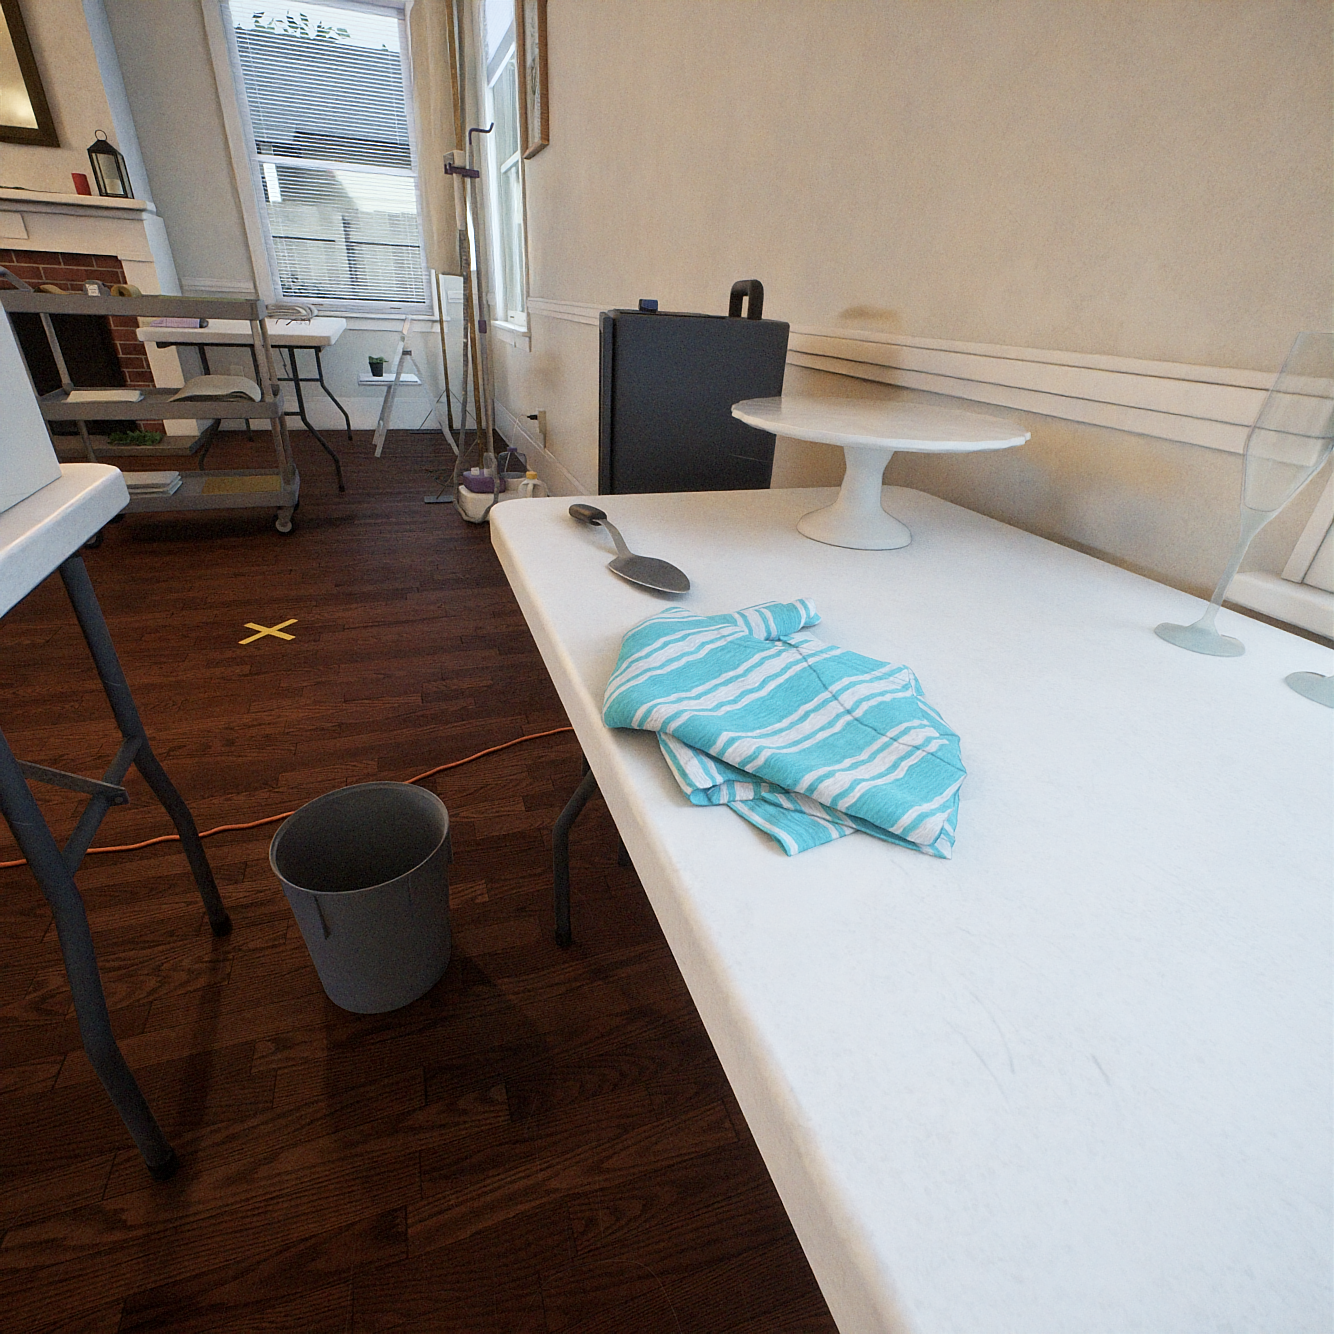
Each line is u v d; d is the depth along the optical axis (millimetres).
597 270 2522
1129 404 740
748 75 1408
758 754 358
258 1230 809
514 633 2246
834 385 1260
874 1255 189
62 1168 855
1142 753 415
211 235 4422
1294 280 610
